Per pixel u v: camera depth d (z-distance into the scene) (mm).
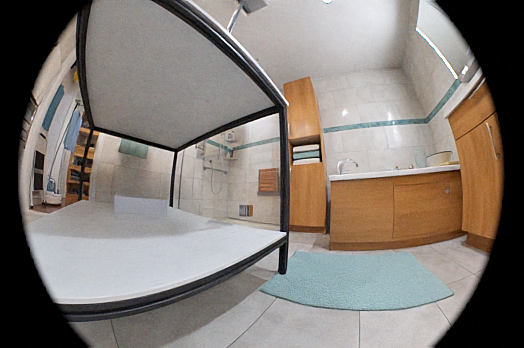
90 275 71
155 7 131
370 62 1212
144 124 792
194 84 518
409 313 111
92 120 509
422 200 486
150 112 666
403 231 534
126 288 99
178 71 421
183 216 818
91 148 1432
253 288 444
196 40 299
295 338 189
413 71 775
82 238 141
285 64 1620
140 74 368
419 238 464
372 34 782
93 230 212
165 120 792
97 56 164
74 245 97
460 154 241
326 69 1594
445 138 577
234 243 418
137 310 90
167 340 126
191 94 584
